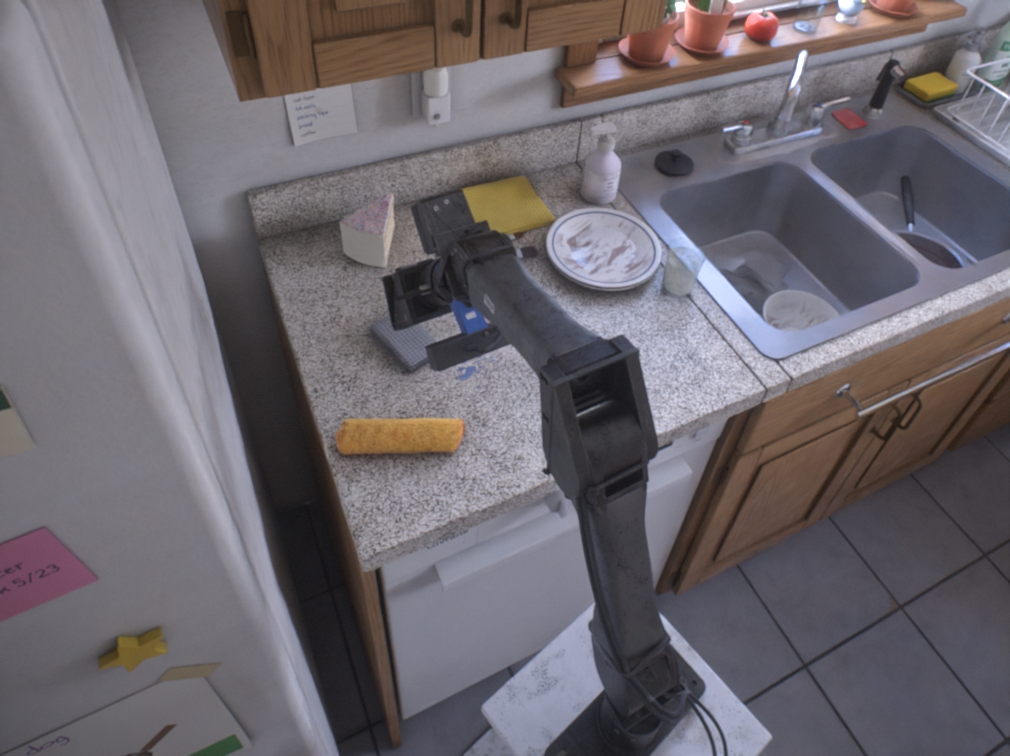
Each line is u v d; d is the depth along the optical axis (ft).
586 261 4.317
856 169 5.808
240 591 1.897
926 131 5.723
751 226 5.613
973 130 5.761
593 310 4.104
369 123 4.220
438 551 3.521
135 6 3.292
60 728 1.906
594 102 4.902
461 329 2.978
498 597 4.264
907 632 5.895
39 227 1.050
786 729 5.335
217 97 3.723
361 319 3.933
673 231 4.622
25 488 1.345
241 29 2.528
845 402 4.561
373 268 4.213
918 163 5.849
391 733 4.827
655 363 3.864
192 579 1.761
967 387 5.640
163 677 1.982
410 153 4.484
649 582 2.326
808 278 5.316
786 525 5.879
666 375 3.812
